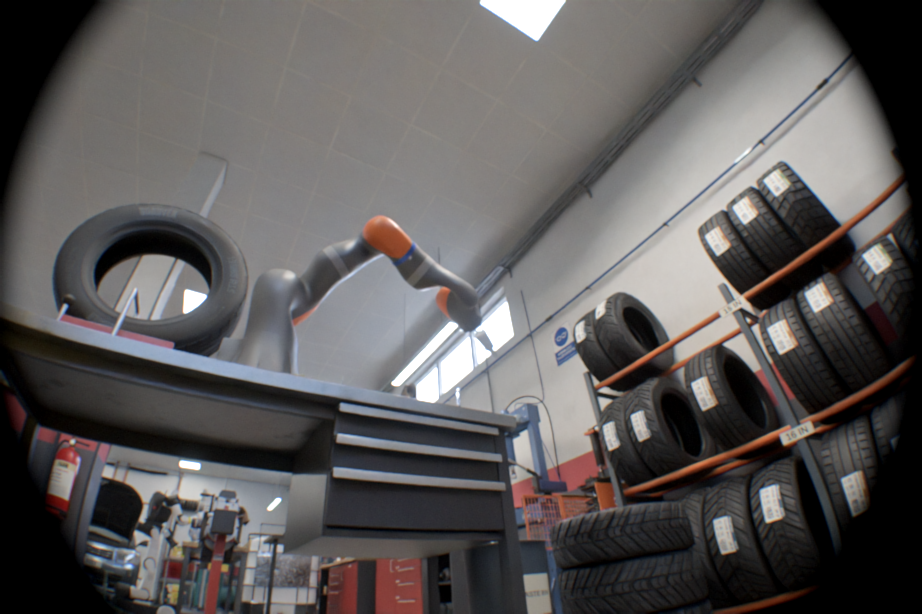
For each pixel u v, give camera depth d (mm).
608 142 4071
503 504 1254
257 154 3903
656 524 1500
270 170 4062
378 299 5840
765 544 1499
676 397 2598
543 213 4771
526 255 4910
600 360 2705
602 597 1423
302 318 1429
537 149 4094
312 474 1197
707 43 3058
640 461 2247
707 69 3205
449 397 5490
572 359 3765
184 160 3863
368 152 3996
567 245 4283
